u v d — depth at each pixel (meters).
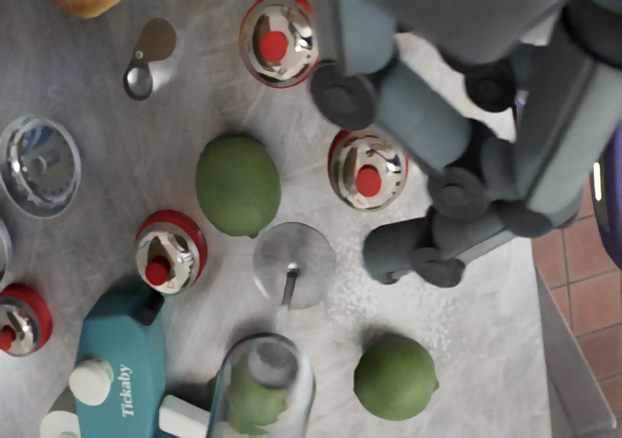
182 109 0.451
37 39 0.441
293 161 0.458
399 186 0.426
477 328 0.493
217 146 0.415
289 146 0.454
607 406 0.645
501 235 0.139
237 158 0.408
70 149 0.457
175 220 0.470
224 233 0.439
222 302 0.506
